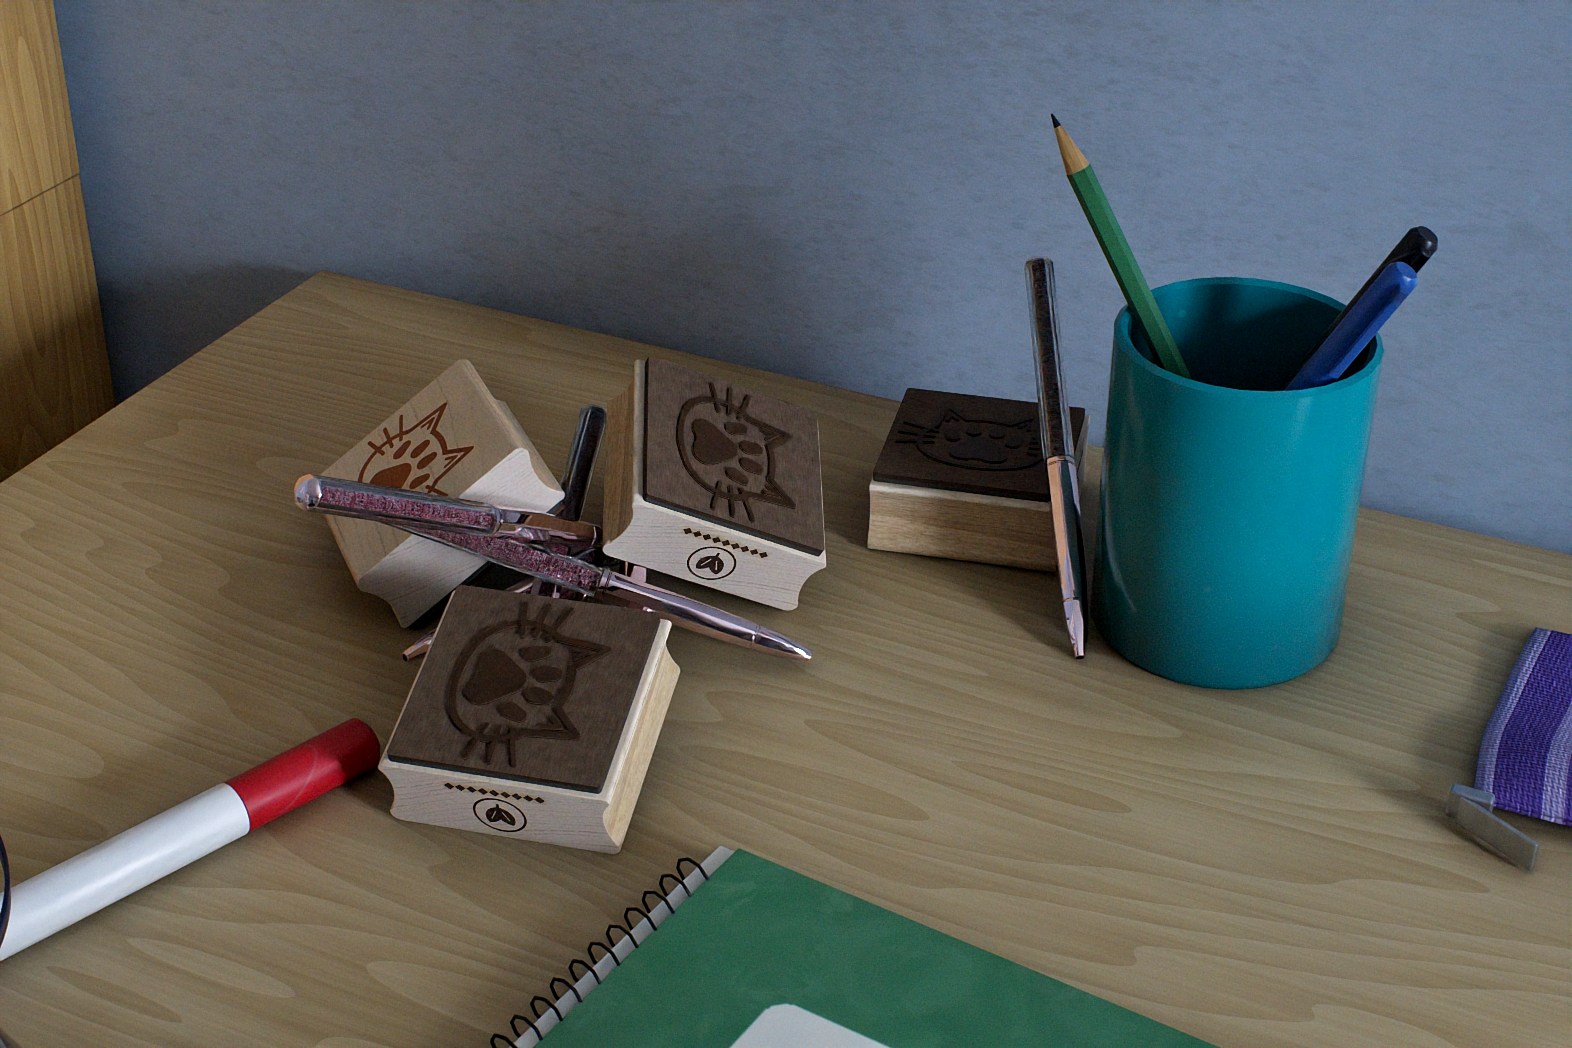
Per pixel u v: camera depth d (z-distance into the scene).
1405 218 0.760
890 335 0.868
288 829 0.647
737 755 0.677
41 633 0.728
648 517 0.709
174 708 0.695
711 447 0.730
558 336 0.904
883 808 0.657
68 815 0.652
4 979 0.595
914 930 0.598
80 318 1.008
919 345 0.865
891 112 0.824
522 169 0.906
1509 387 0.772
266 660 0.717
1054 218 0.816
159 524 0.784
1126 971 0.600
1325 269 0.781
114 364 1.057
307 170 0.953
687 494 0.712
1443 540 0.780
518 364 0.884
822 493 0.804
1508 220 0.746
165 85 0.965
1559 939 0.611
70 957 0.602
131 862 0.616
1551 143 0.728
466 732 0.633
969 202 0.828
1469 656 0.722
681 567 0.725
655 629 0.656
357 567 0.718
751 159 0.858
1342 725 0.691
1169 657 0.704
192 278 1.010
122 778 0.666
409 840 0.643
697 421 0.735
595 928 0.613
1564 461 0.776
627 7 0.851
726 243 0.881
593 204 0.899
